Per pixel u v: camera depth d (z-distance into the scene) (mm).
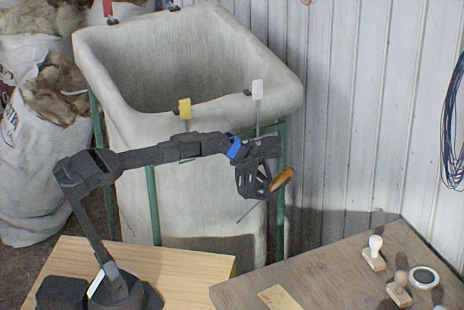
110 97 2006
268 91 2007
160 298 1926
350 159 2140
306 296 1708
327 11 2039
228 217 2225
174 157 1717
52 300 1864
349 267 1777
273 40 2390
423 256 1802
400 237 1854
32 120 2726
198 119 1938
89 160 1638
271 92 2009
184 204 2144
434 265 1778
